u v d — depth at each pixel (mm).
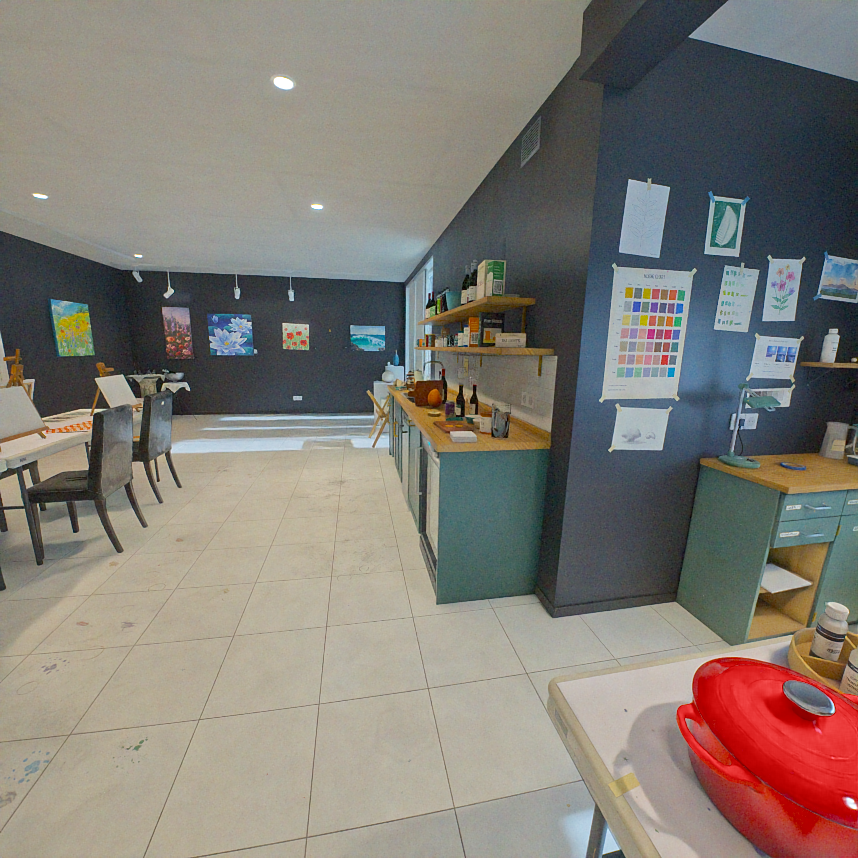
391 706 1496
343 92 1958
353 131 2325
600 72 1441
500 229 2652
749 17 1420
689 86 1577
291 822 1107
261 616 1981
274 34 1579
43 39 1578
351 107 2085
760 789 470
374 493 3700
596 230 1632
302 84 1897
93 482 2394
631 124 1566
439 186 3117
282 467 4421
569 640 1860
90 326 5929
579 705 706
